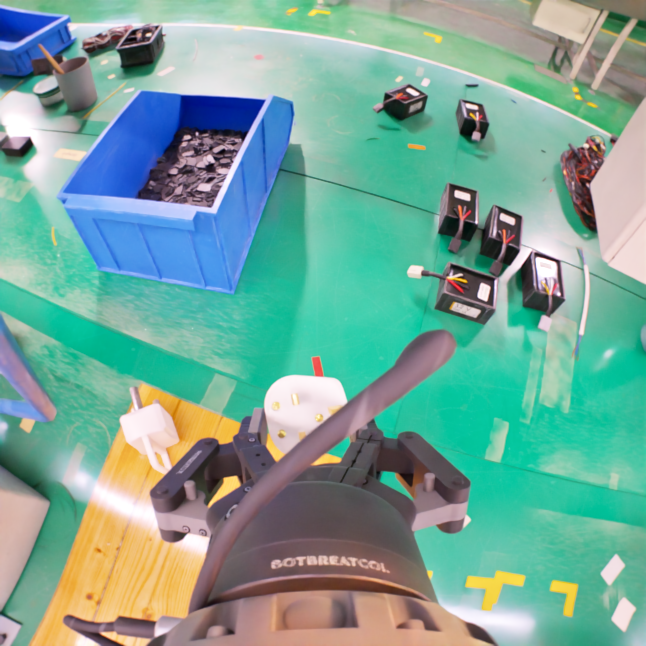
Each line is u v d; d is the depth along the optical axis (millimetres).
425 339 57
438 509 160
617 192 106
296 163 635
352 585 87
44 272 514
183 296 511
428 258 565
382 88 768
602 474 431
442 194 607
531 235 604
